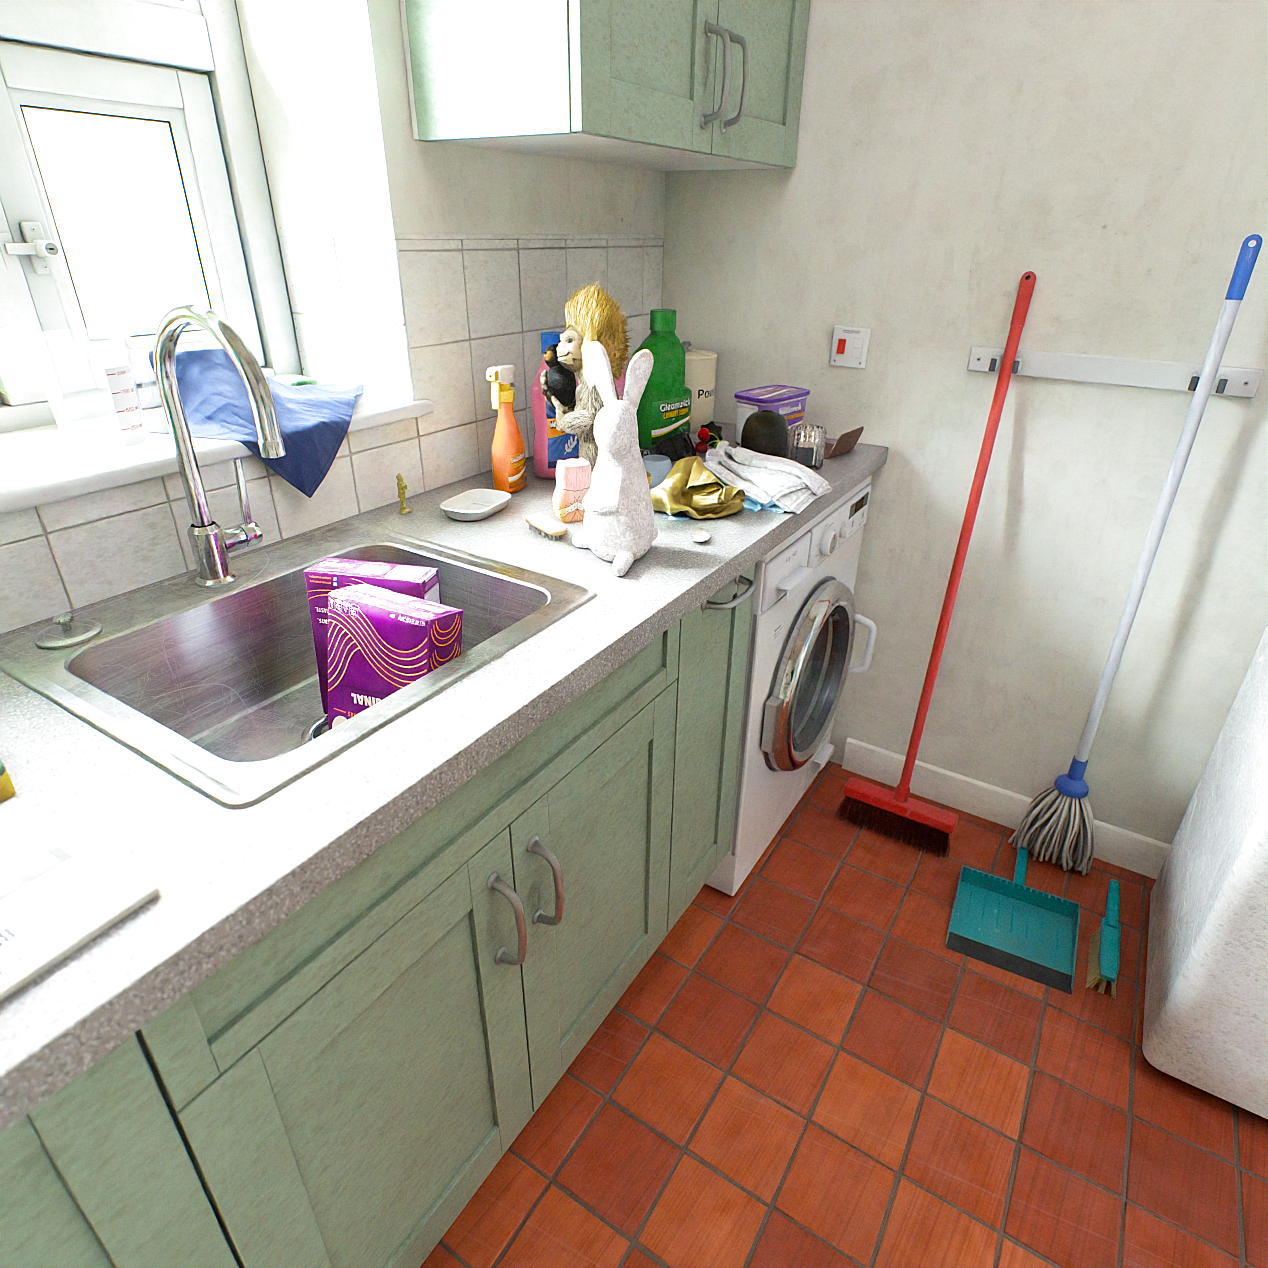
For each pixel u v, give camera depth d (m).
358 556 1.194
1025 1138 1.303
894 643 1.973
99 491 0.977
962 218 1.543
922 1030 1.476
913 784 2.085
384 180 1.212
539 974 1.075
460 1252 1.146
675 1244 1.160
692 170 1.762
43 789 0.675
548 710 0.847
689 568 1.134
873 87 1.538
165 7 1.163
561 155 1.440
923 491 1.789
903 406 1.740
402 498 1.313
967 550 1.689
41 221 1.109
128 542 1.022
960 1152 1.282
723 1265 1.137
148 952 0.527
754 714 1.528
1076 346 1.523
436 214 1.304
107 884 0.569
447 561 1.145
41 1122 0.519
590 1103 1.344
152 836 0.626
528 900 0.997
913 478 1.789
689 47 1.246
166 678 0.982
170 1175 0.622
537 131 1.108
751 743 1.559
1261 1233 1.184
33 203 1.096
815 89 1.594
